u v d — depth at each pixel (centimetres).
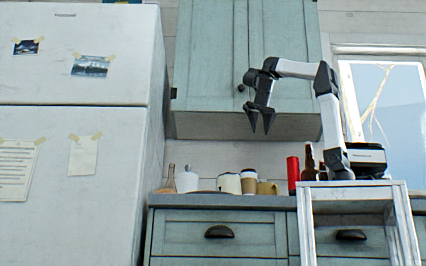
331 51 309.7
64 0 328.9
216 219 197.7
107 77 212.9
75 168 191.7
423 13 325.9
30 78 212.4
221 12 286.2
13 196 185.8
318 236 195.6
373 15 324.7
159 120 247.6
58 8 231.9
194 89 259.8
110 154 195.0
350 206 177.7
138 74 213.7
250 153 274.5
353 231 193.7
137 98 207.7
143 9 232.0
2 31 224.9
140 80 212.2
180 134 273.5
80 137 198.4
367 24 320.9
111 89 209.9
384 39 312.8
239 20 282.4
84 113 204.0
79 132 199.7
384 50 313.8
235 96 257.0
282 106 254.3
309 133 270.0
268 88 212.4
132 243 178.7
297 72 207.1
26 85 210.6
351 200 161.0
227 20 283.3
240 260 190.0
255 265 189.2
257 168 270.1
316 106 254.5
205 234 194.5
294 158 222.0
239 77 262.9
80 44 221.5
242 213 199.0
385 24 321.0
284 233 195.2
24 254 176.0
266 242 194.2
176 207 199.4
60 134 199.2
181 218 197.8
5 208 184.2
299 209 160.6
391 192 160.3
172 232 195.8
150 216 198.1
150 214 198.5
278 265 189.3
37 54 218.7
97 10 231.4
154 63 224.6
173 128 268.0
